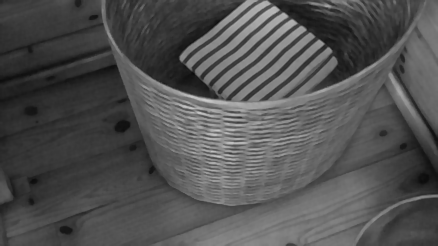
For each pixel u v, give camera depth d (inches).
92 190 48.10
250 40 43.52
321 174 48.69
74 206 47.54
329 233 46.97
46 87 51.83
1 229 40.58
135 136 50.07
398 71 50.48
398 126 50.81
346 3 46.54
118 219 47.17
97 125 50.43
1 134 49.98
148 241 46.50
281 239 46.72
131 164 49.05
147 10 43.04
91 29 49.30
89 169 48.82
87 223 47.01
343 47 49.61
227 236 46.75
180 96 33.76
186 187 46.42
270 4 44.74
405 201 37.07
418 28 45.76
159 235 46.71
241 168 41.55
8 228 46.74
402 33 39.68
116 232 46.75
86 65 51.28
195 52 43.53
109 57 51.51
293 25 43.70
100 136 50.03
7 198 46.99
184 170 43.66
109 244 46.36
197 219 47.27
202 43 43.86
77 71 51.49
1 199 46.79
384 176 48.96
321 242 46.66
